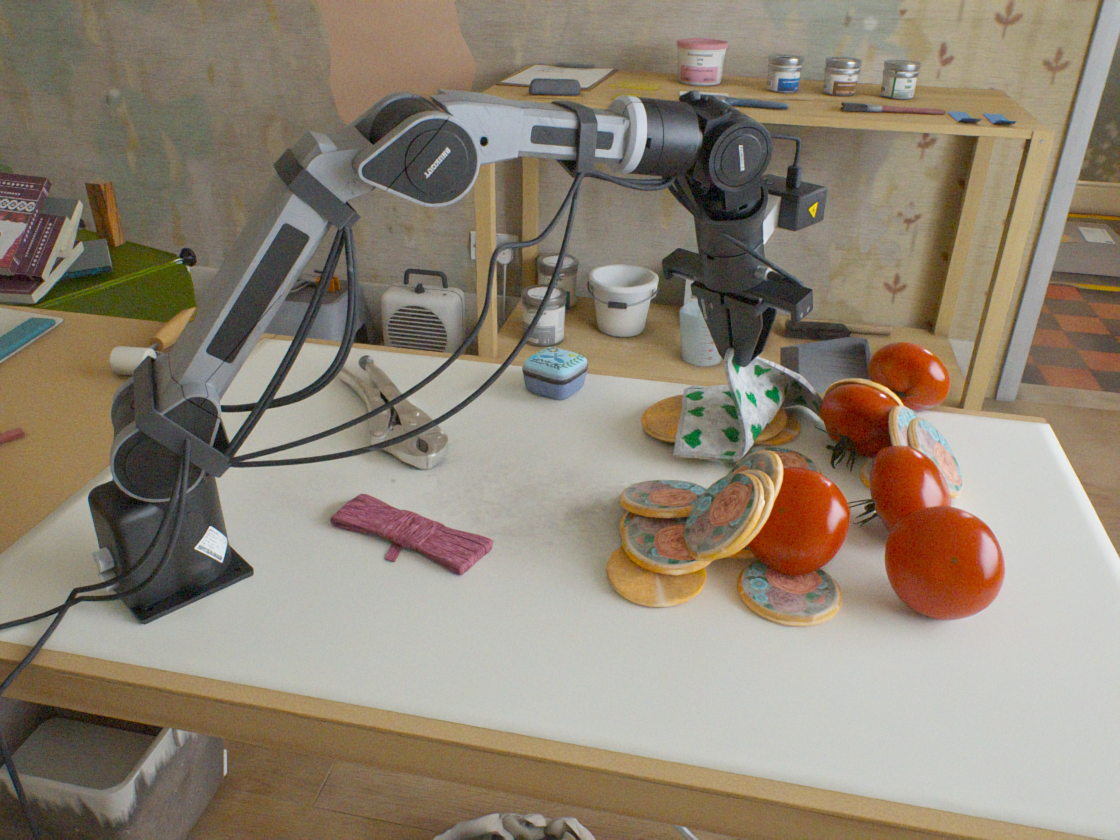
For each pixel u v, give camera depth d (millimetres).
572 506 830
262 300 644
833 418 881
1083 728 613
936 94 2191
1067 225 4137
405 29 2520
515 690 634
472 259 2792
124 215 2972
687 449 886
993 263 2484
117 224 1913
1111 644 685
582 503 834
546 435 940
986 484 875
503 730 603
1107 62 2206
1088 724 616
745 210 767
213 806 1408
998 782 574
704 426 900
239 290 634
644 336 2496
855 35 2300
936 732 608
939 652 674
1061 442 2436
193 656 656
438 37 2511
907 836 550
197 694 626
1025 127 1866
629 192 2599
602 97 2073
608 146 696
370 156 609
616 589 722
